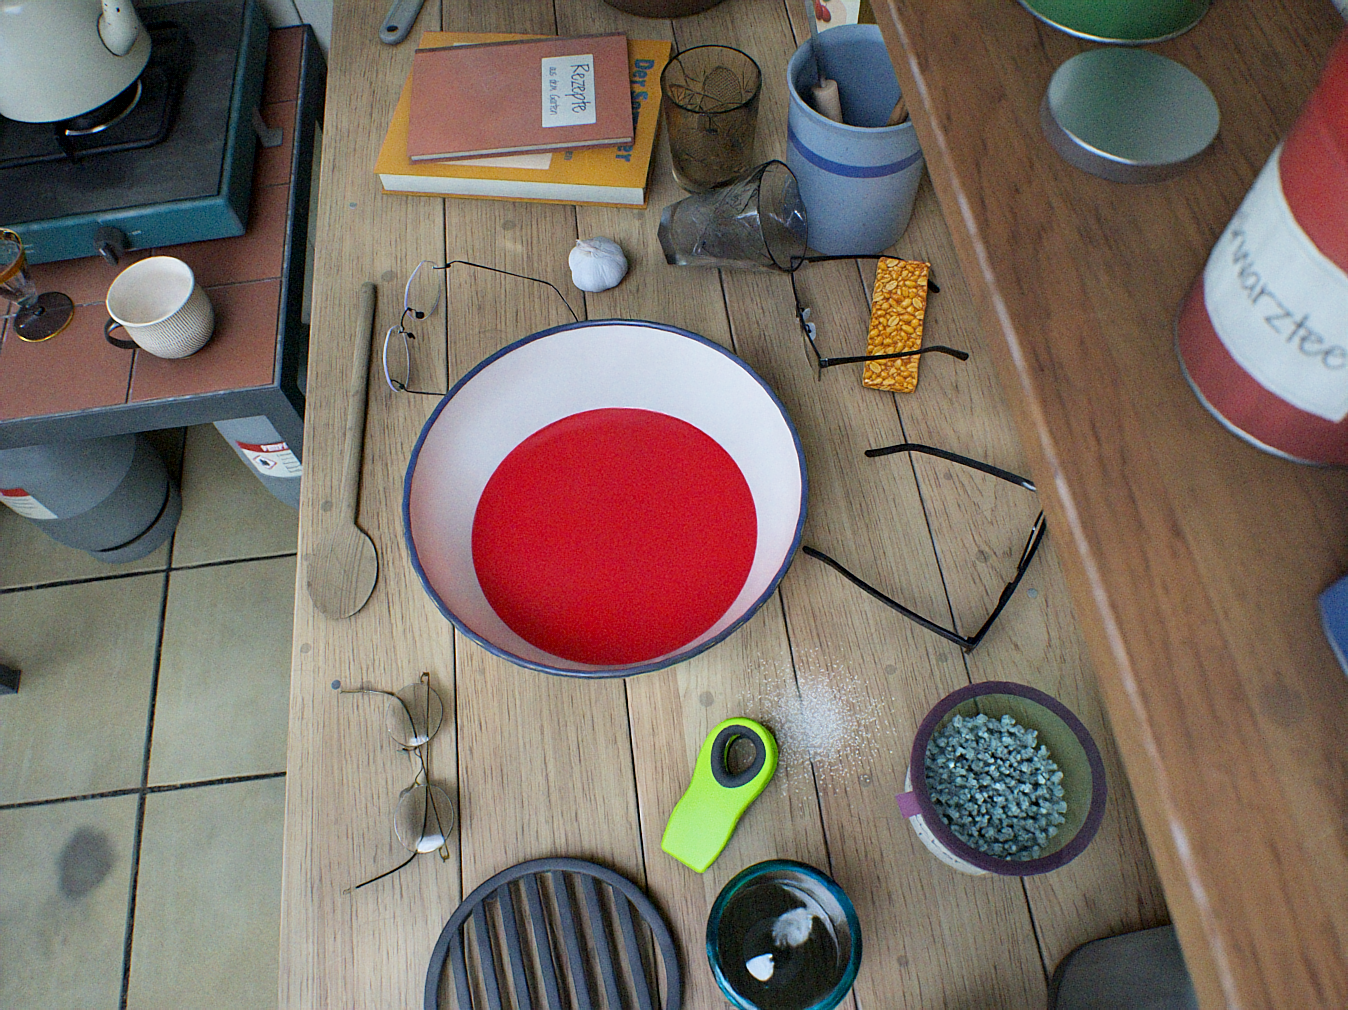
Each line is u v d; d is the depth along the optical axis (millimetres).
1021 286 359
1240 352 307
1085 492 320
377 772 688
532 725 700
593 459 752
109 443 1572
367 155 963
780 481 703
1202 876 266
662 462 748
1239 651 294
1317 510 314
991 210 376
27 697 1667
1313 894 262
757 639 723
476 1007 618
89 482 1558
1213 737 283
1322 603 297
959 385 816
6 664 1696
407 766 690
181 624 1718
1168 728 285
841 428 801
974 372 821
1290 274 278
